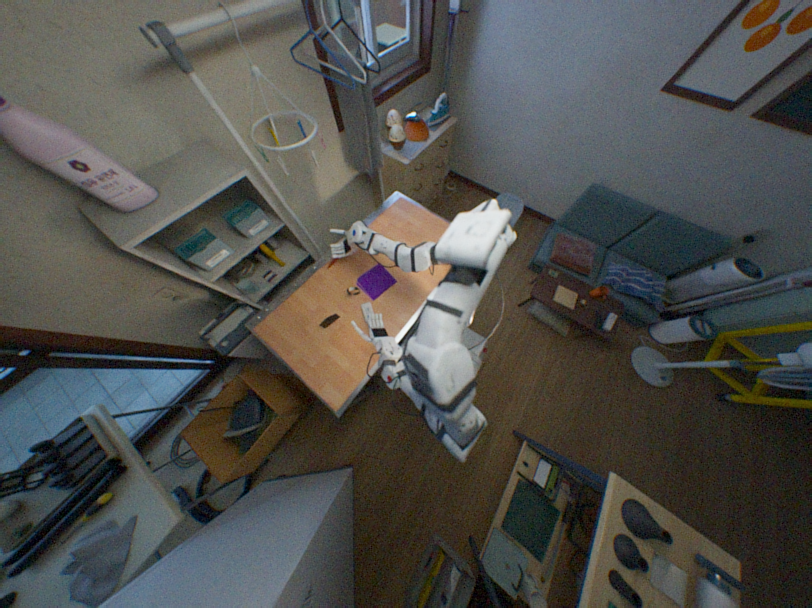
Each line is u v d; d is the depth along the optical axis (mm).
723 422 1498
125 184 597
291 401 1222
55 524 759
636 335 1750
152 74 638
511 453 1396
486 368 1616
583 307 1504
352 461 1361
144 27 587
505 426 1460
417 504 1280
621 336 1744
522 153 1873
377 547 1200
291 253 1235
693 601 617
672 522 688
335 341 928
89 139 612
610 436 1448
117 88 604
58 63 522
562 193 1932
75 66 540
